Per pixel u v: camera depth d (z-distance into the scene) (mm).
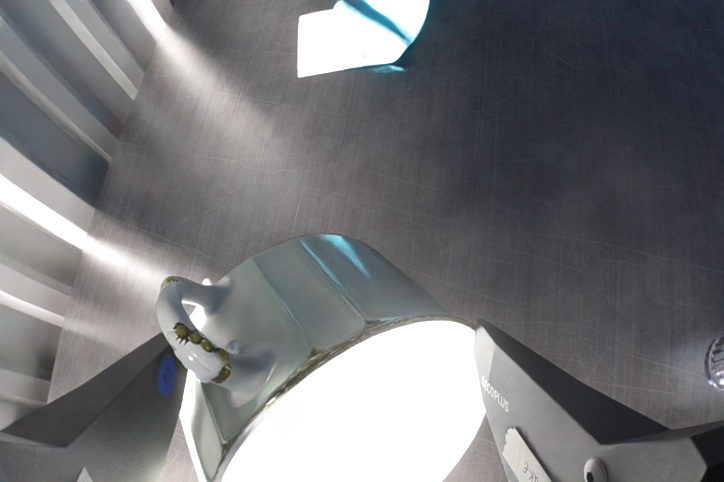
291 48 474
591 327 340
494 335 115
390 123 425
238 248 410
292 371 103
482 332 121
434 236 385
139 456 90
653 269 345
